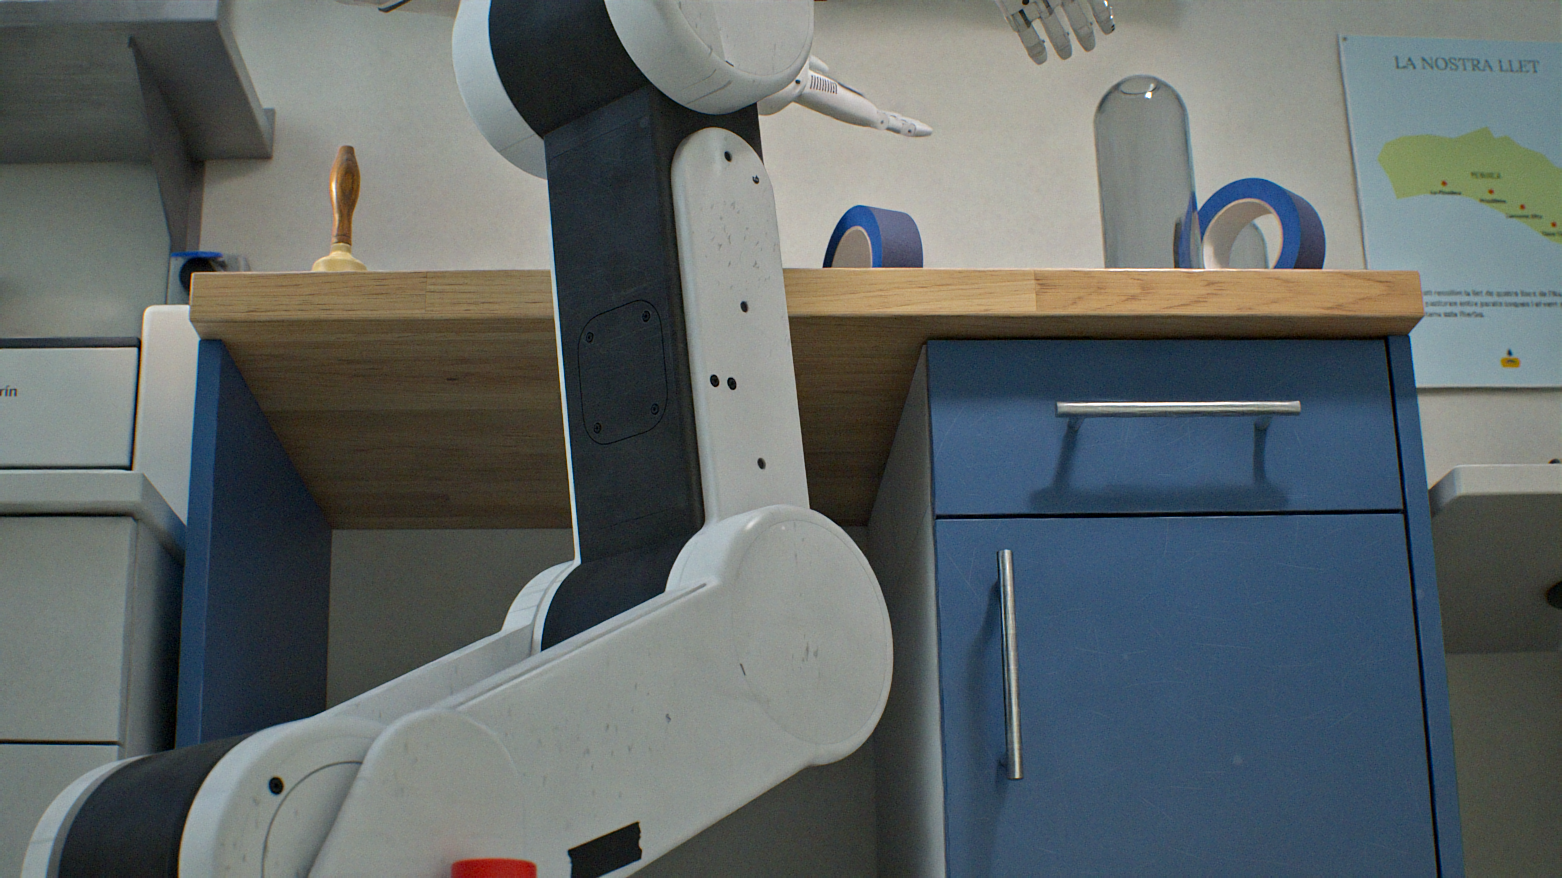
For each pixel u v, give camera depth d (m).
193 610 1.570
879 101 2.353
